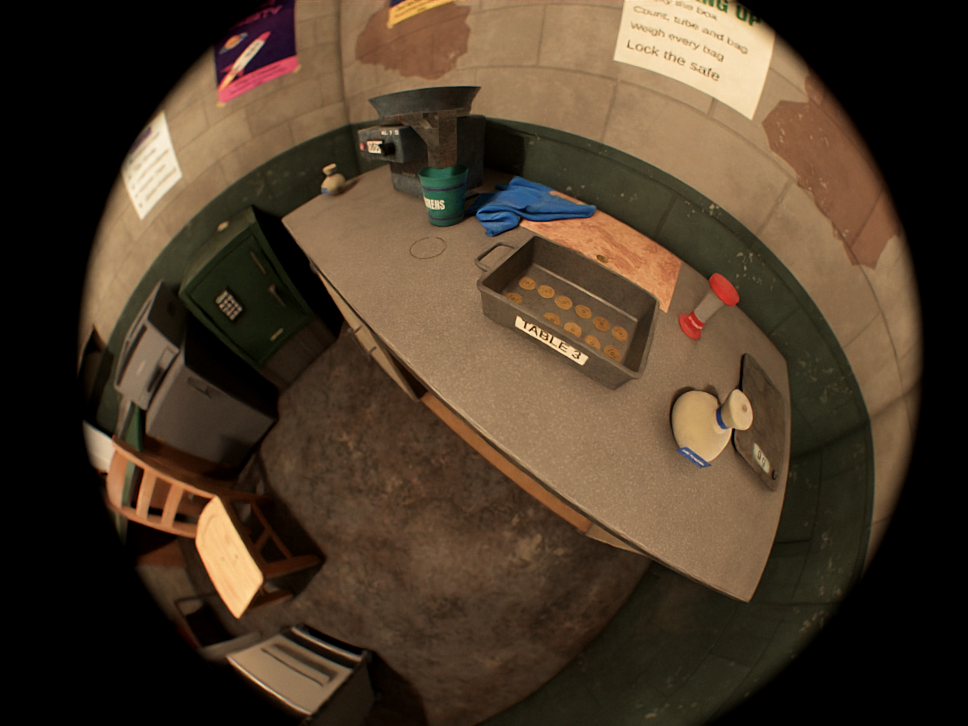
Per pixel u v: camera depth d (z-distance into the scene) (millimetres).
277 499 770
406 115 253
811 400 293
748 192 233
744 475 211
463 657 508
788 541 211
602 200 497
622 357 291
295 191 811
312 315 1019
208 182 326
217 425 586
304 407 1048
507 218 418
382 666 395
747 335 356
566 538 862
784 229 210
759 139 136
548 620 643
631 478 219
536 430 243
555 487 215
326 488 866
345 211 460
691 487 210
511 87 371
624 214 485
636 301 304
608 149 388
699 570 152
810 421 308
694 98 173
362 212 452
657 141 303
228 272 507
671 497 206
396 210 451
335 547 727
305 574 603
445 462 1009
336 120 689
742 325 369
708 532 177
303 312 961
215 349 655
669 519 193
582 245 415
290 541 675
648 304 295
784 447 227
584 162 449
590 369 261
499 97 411
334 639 425
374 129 297
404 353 276
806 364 286
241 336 688
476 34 248
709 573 146
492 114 465
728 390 282
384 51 341
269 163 570
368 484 914
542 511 925
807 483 266
